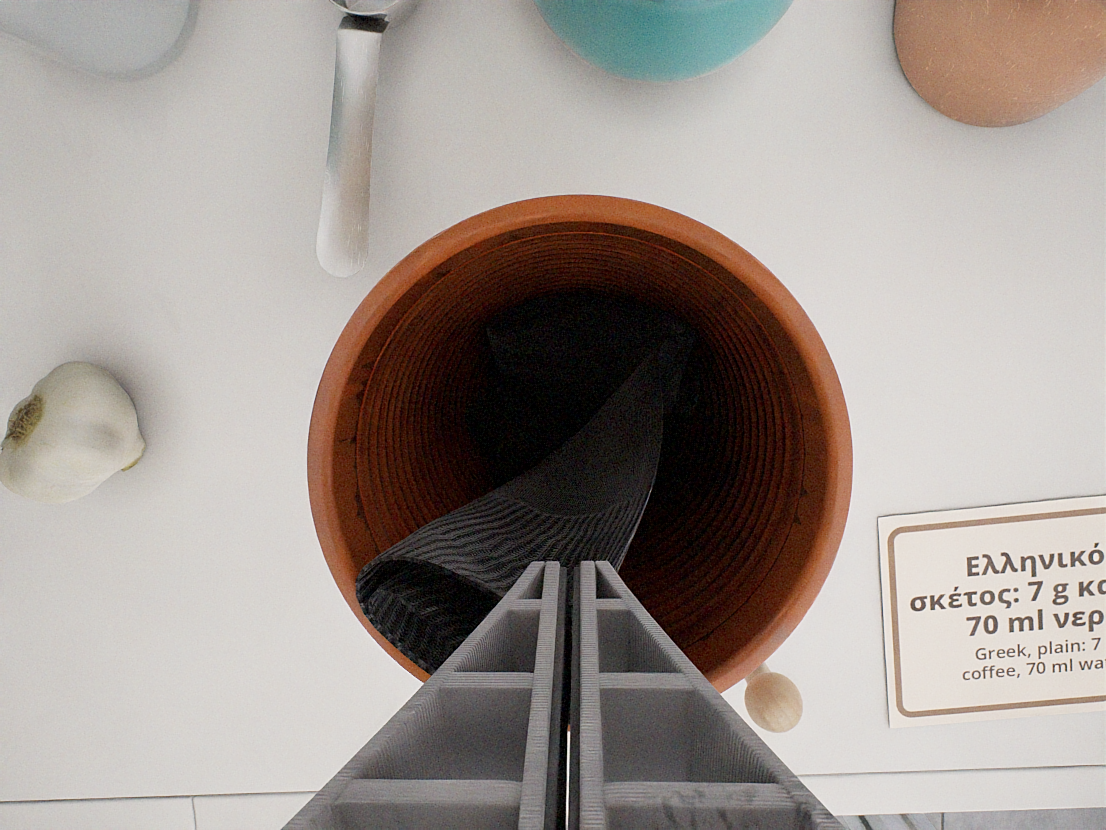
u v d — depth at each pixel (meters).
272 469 0.246
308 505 0.247
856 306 0.234
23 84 0.233
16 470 0.209
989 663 0.245
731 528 0.150
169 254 0.238
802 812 0.053
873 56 0.224
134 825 0.266
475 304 0.164
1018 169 0.227
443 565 0.098
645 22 0.169
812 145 0.228
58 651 0.257
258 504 0.248
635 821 0.054
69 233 0.239
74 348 0.243
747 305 0.118
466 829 0.055
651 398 0.140
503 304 0.182
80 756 0.261
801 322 0.106
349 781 0.057
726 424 0.171
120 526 0.250
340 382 0.110
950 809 0.256
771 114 0.227
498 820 0.055
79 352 0.243
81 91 0.233
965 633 0.244
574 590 0.086
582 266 0.159
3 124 0.235
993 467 0.239
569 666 0.083
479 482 0.201
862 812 0.257
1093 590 0.241
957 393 0.236
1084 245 0.229
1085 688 0.245
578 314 0.183
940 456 0.239
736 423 0.163
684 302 0.156
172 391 0.244
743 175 0.230
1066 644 0.244
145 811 0.265
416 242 0.235
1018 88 0.199
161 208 0.237
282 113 0.232
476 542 0.119
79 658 0.257
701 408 0.190
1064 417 0.236
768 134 0.228
